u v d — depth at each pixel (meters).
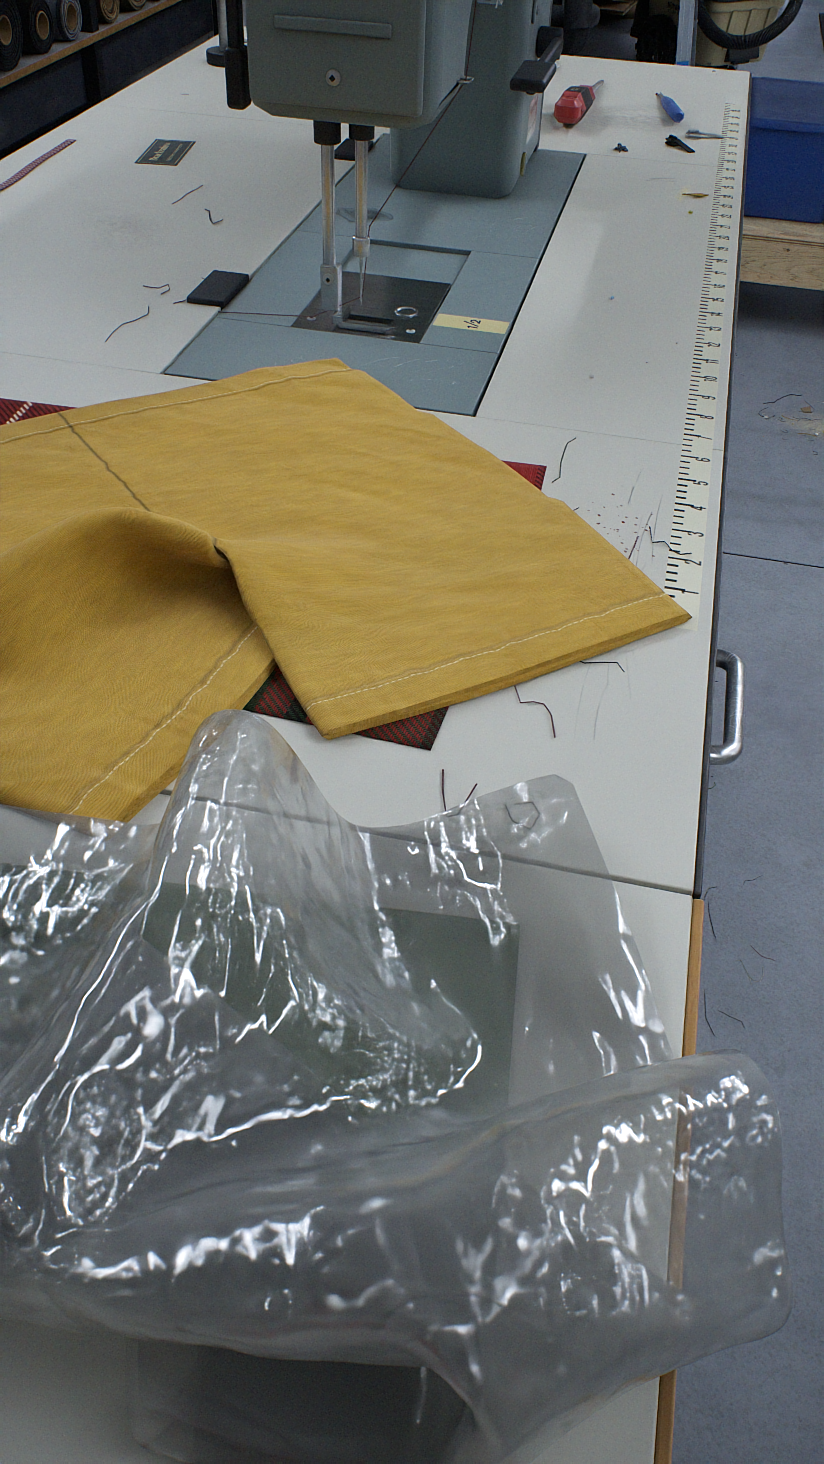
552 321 0.754
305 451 0.601
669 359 0.716
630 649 0.494
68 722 0.440
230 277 0.781
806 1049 1.243
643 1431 0.270
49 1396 0.272
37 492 0.562
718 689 1.695
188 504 0.558
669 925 0.383
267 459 0.594
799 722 1.646
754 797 1.529
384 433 0.619
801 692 1.697
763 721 1.645
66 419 0.618
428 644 0.482
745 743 1.609
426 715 0.456
